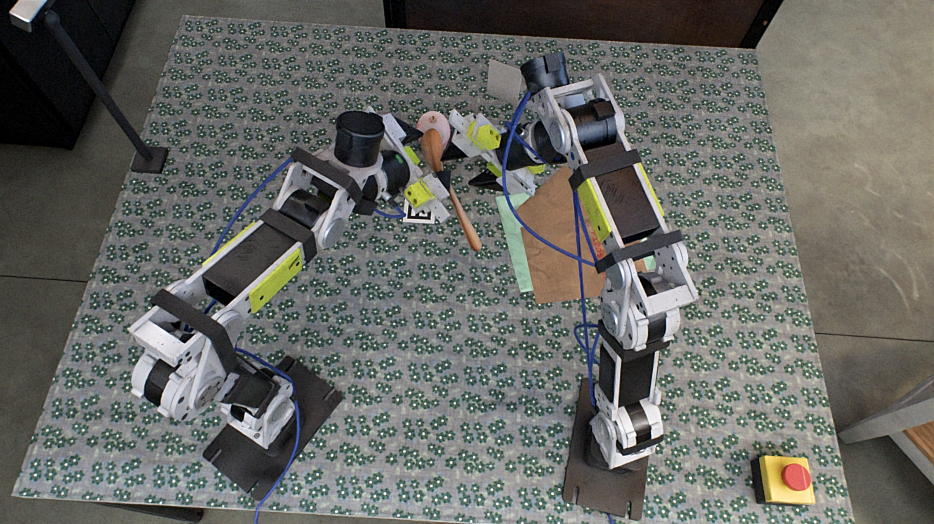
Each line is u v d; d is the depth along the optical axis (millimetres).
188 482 1014
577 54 1447
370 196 856
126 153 2160
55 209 2055
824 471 1045
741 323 1159
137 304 1148
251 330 1131
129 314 1139
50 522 1640
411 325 1142
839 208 2127
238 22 1467
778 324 1160
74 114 2046
